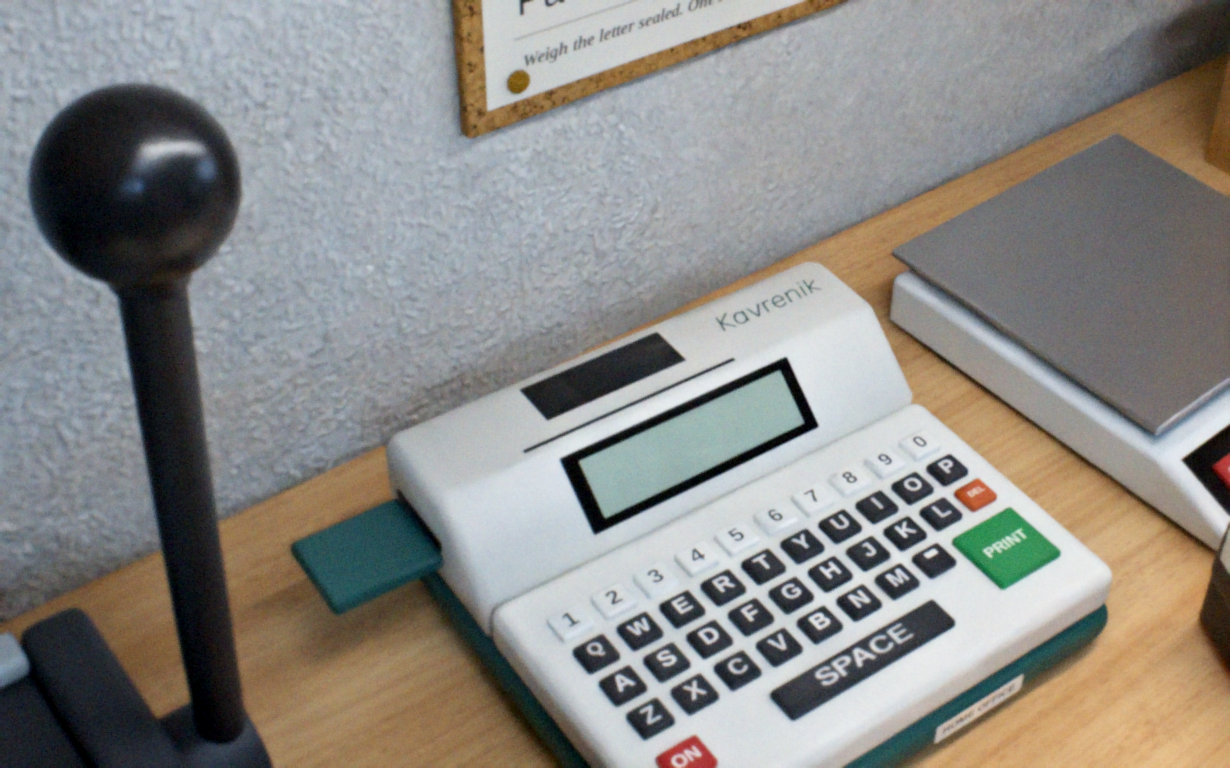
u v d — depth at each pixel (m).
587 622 0.563
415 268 0.670
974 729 0.594
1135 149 0.828
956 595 0.590
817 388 0.652
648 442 0.612
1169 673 0.621
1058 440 0.716
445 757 0.567
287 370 0.651
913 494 0.623
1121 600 0.648
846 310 0.669
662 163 0.738
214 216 0.334
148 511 0.638
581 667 0.552
